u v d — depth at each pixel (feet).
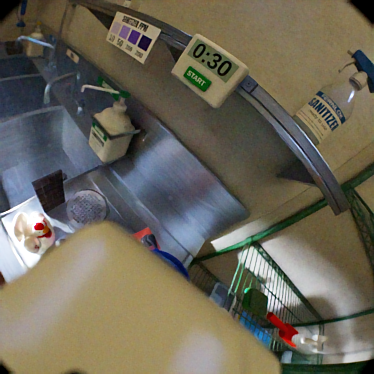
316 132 0.742
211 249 2.453
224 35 1.008
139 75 1.631
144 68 1.552
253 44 0.947
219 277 2.738
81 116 2.190
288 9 0.619
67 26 1.669
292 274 1.840
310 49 0.734
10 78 1.532
